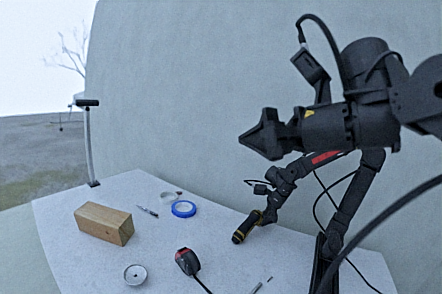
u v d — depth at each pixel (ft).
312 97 1.989
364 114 0.395
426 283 1.160
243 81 2.419
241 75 2.415
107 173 5.372
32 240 2.833
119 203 2.185
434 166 1.216
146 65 3.403
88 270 1.048
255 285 1.235
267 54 2.158
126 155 4.388
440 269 1.018
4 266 1.681
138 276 1.116
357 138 0.429
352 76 0.429
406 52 1.194
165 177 3.661
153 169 3.834
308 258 1.548
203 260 1.493
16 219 3.161
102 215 1.477
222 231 1.980
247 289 1.192
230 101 2.585
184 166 3.304
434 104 0.184
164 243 1.639
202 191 3.192
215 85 2.659
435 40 0.896
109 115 4.604
